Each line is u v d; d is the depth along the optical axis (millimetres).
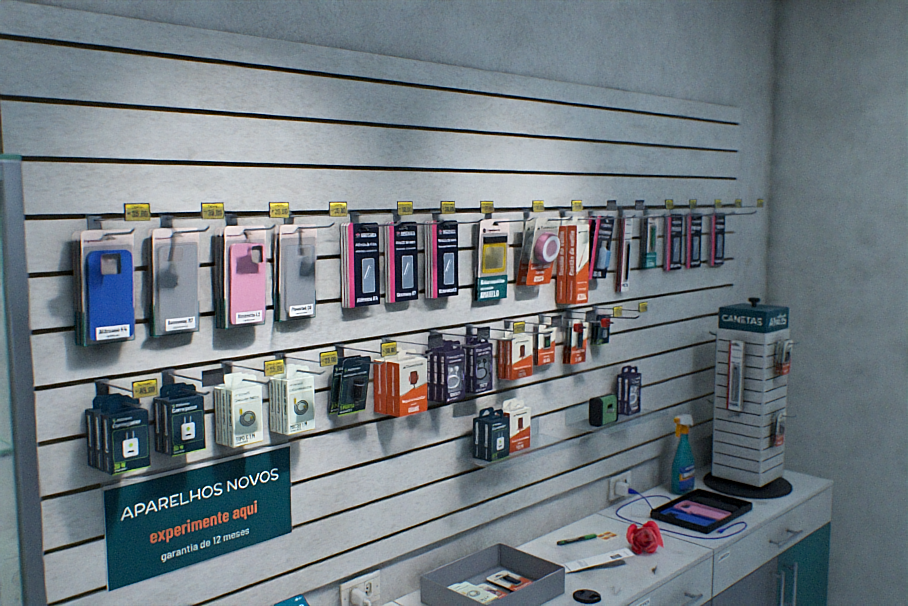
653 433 3008
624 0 2715
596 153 2646
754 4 3310
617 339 2806
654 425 3009
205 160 1730
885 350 3265
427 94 2137
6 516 1534
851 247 3321
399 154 2088
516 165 2391
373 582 2152
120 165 1610
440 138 2180
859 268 3306
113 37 1581
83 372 1592
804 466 3521
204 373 1573
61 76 1523
